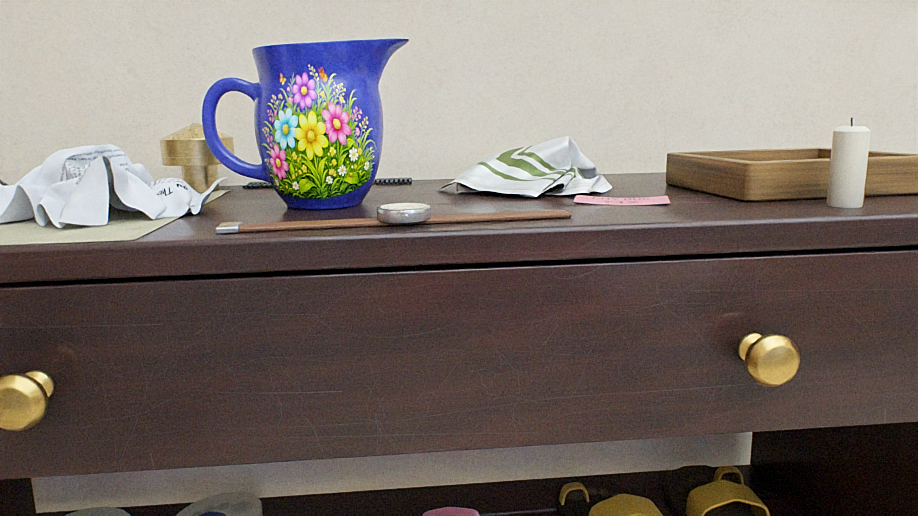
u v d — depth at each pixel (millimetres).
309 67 468
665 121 740
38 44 669
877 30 741
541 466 812
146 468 418
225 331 405
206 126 511
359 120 484
